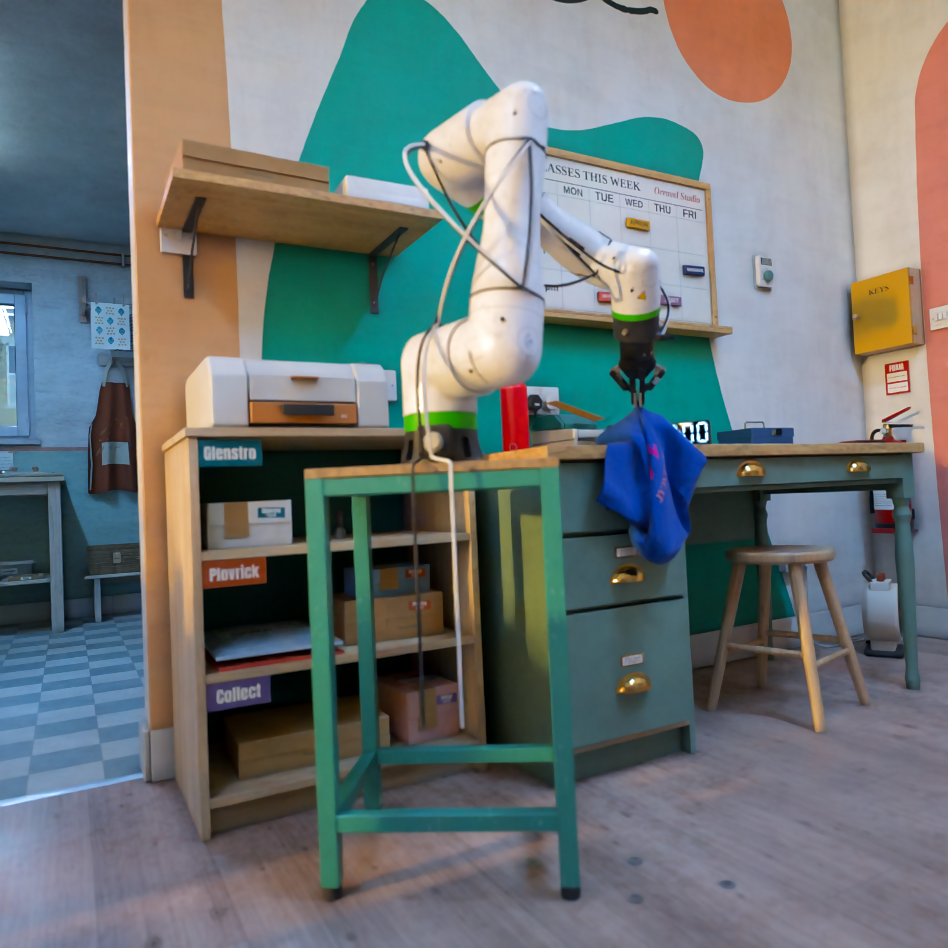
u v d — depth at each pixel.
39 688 2.762
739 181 2.851
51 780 1.791
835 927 1.056
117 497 4.780
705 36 2.802
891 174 3.029
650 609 1.706
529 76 2.395
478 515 1.869
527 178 1.217
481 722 1.725
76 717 2.341
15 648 3.638
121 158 3.671
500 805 1.525
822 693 2.223
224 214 1.761
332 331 2.029
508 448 1.964
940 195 2.863
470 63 2.289
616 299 1.578
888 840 1.302
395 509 2.066
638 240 2.569
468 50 2.288
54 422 4.631
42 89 3.048
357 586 1.507
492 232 1.211
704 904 1.129
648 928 1.074
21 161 3.654
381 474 1.201
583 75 2.504
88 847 1.421
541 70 2.420
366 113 2.112
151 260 1.815
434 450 1.248
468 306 2.241
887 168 3.043
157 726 1.767
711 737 1.879
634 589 1.686
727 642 2.099
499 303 1.174
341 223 1.851
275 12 1.998
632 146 2.595
